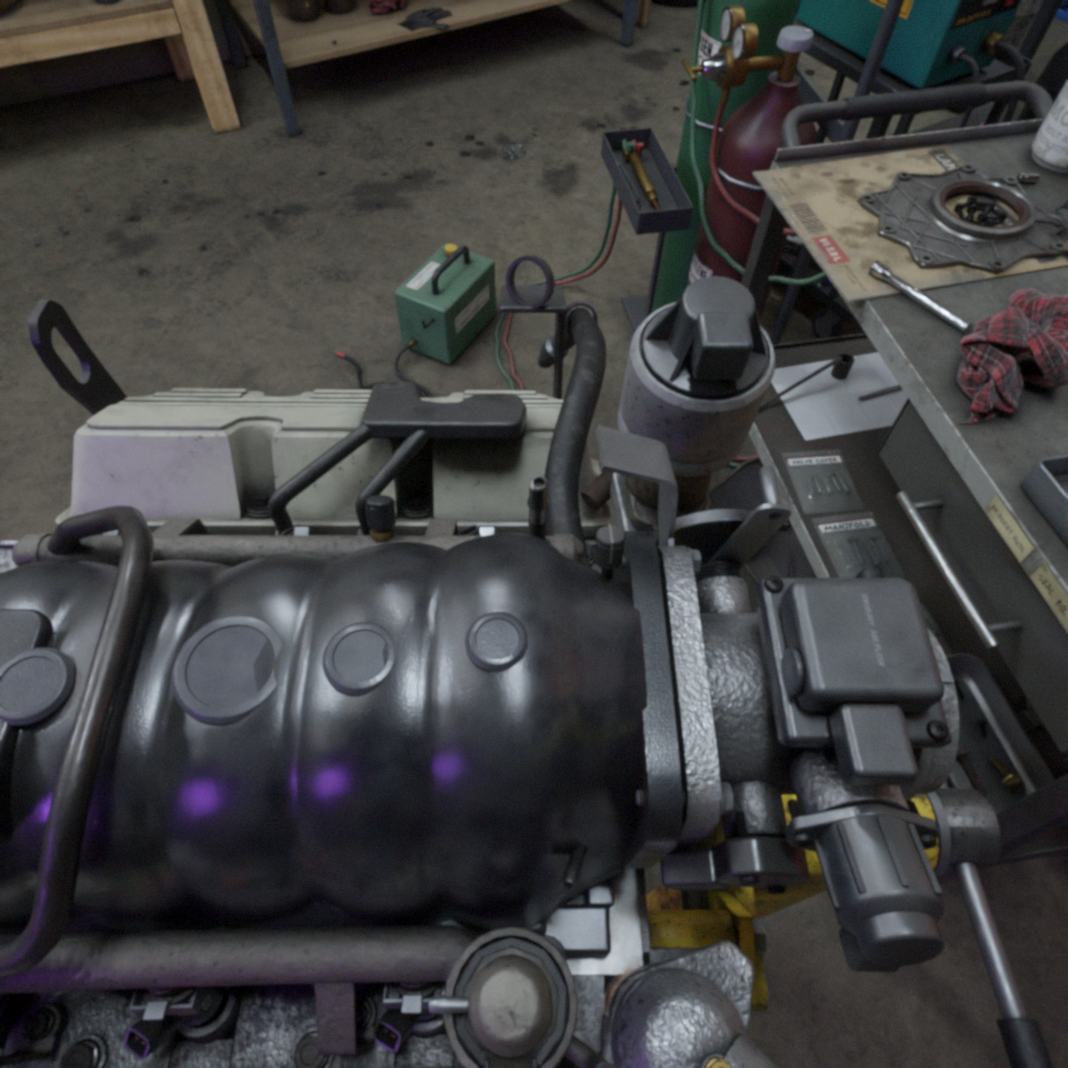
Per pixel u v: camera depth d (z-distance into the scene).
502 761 0.274
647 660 0.302
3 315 2.198
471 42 3.223
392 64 3.104
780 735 0.302
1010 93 1.230
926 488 0.913
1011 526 0.783
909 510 0.880
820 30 1.837
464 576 0.309
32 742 0.307
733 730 0.312
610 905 0.395
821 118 1.201
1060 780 0.778
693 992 0.352
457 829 0.285
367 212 2.521
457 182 2.630
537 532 0.416
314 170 2.658
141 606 0.318
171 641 0.324
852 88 3.019
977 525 0.838
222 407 0.557
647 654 0.303
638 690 0.294
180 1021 0.359
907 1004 1.256
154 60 2.959
